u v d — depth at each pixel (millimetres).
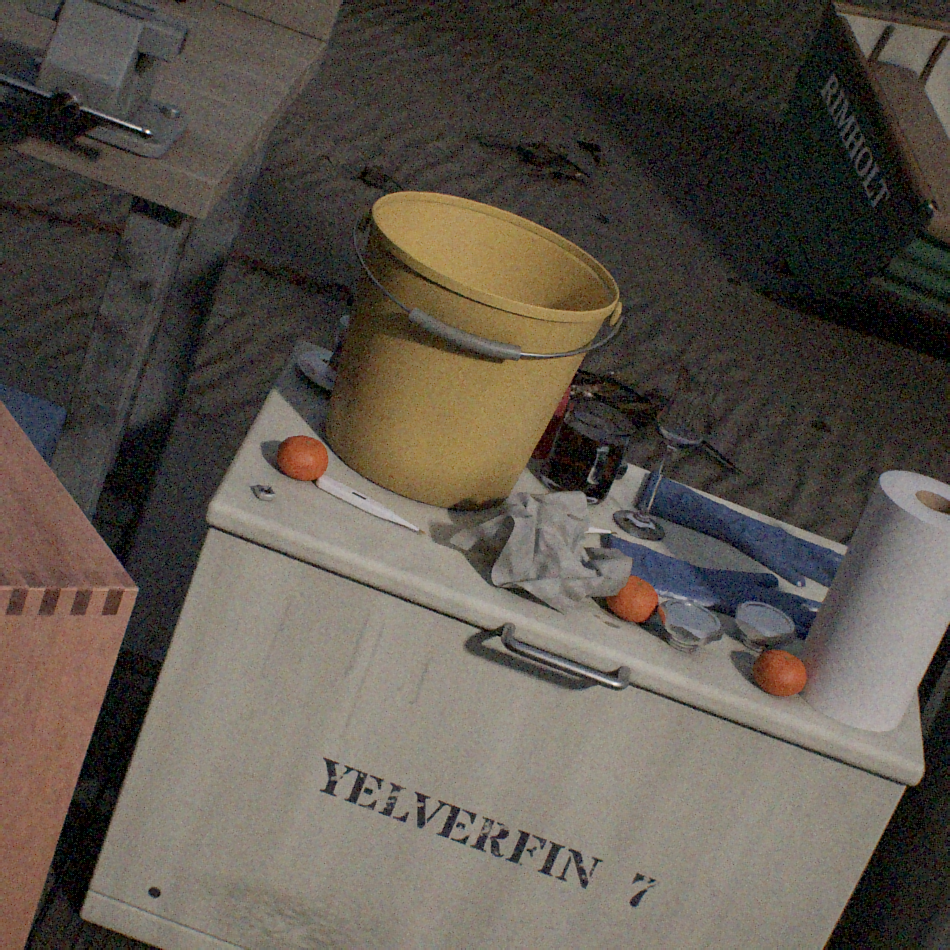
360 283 2543
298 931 2588
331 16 2750
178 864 2574
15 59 2353
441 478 2540
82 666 1264
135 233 2298
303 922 2583
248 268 7070
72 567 1251
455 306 2443
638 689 2431
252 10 2758
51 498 1308
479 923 2557
